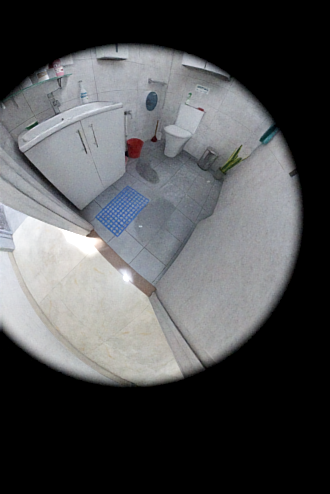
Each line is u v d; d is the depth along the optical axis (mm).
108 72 375
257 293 119
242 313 117
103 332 576
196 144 1288
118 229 968
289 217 115
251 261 207
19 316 356
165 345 507
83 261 846
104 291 749
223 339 99
